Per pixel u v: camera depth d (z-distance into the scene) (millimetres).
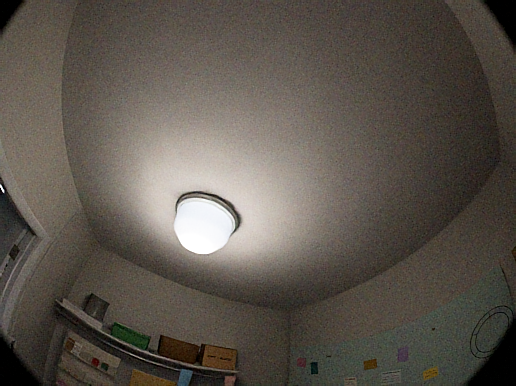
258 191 598
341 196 578
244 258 897
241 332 1275
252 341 1236
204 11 275
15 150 220
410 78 301
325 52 320
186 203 621
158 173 592
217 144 504
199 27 303
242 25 300
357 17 243
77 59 306
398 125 394
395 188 531
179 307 1222
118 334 655
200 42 328
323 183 552
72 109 430
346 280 1044
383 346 583
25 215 321
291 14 271
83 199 789
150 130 488
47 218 502
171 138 502
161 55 346
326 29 282
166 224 784
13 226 297
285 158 512
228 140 493
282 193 594
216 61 360
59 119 436
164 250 970
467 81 213
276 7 264
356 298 1061
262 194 605
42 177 427
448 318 324
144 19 271
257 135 476
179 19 285
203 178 587
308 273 969
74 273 808
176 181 607
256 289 1210
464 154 375
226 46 335
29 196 350
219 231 588
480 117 256
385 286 894
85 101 415
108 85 388
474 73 175
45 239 478
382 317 759
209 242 572
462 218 542
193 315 1224
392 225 656
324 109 410
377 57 296
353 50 302
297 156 504
